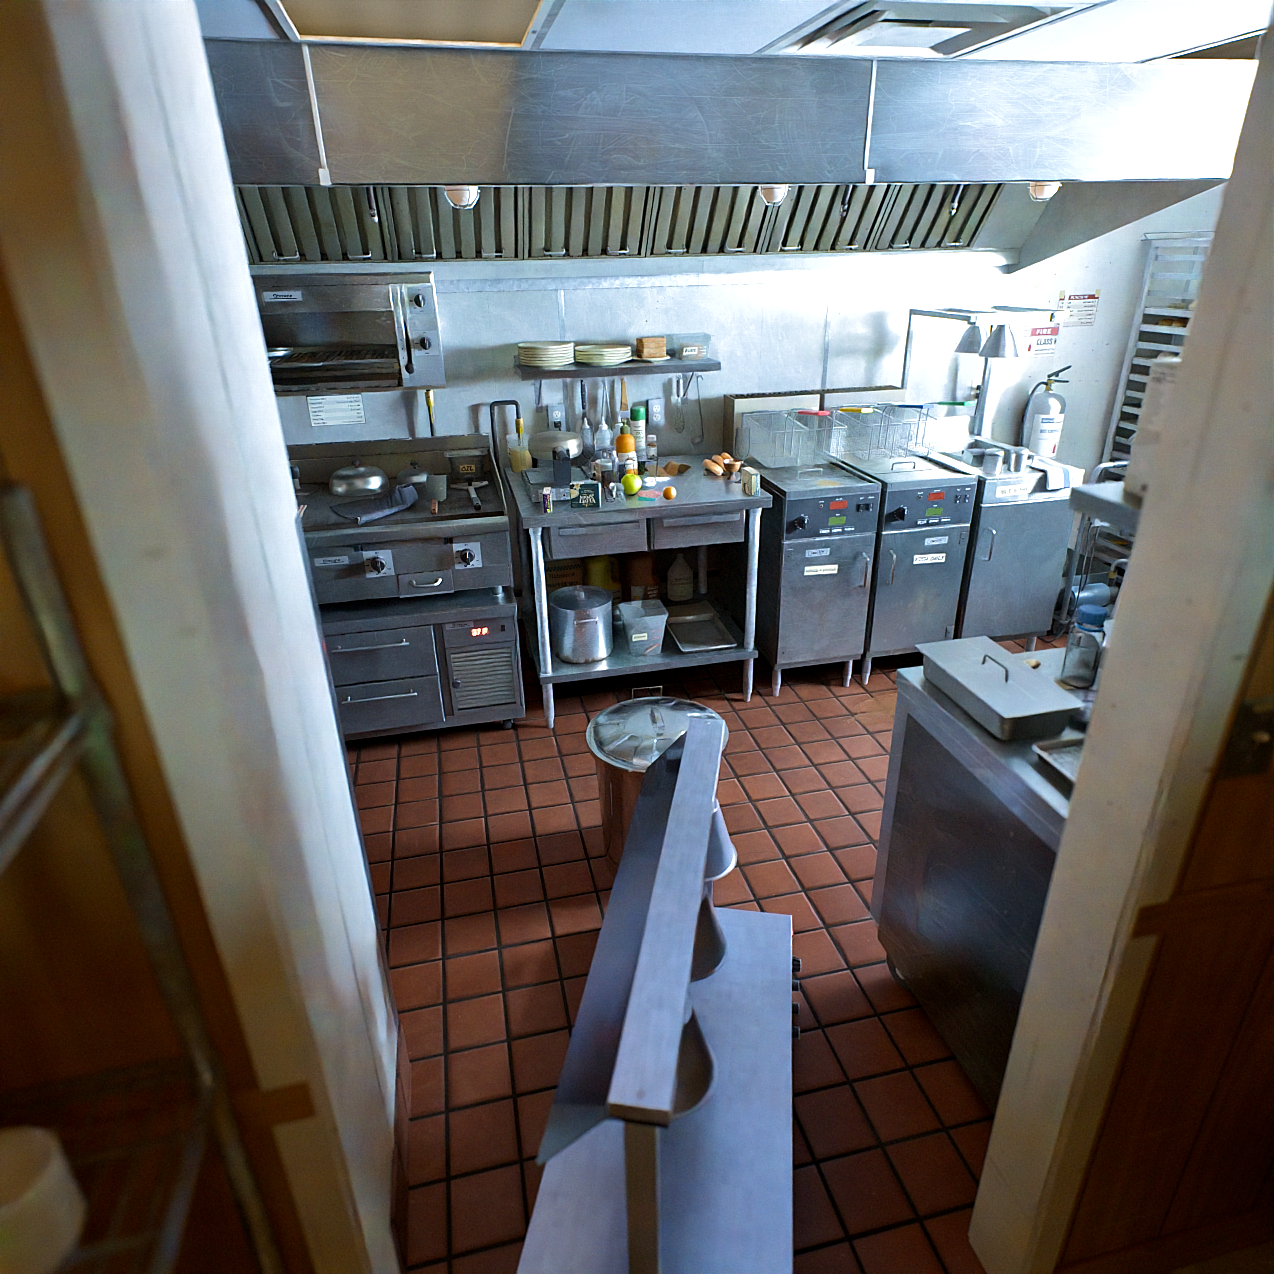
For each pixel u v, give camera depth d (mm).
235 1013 856
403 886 2553
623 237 3350
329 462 3382
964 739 1637
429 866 2633
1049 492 3414
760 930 2240
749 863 2620
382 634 2949
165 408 647
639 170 2368
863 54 2292
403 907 2471
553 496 3084
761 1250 1531
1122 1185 1429
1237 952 1225
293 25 1944
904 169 2534
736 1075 1850
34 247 551
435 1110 1889
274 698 1104
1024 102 2536
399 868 2628
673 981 1353
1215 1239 1565
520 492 3250
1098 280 3992
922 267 3766
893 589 3432
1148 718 1042
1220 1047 1321
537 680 3758
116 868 759
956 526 3378
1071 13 1970
